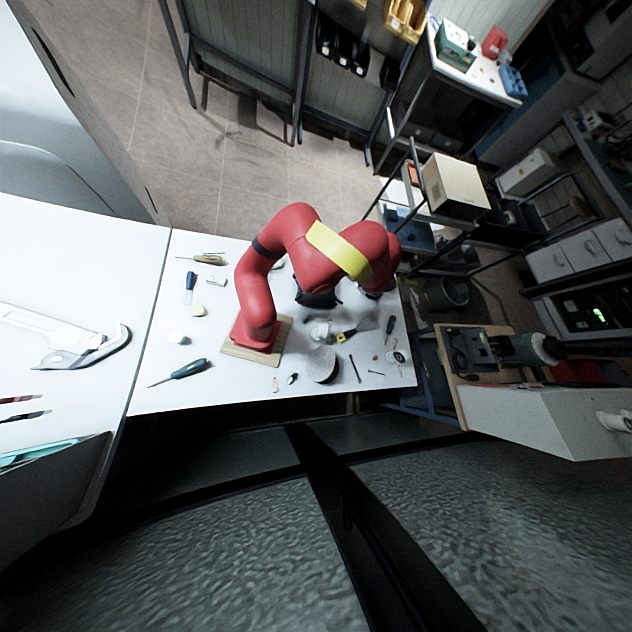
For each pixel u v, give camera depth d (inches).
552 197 112.81
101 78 63.96
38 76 22.58
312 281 11.57
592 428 23.09
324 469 25.38
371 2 66.36
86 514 18.33
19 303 20.99
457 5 71.39
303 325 29.30
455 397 30.39
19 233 22.80
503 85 75.20
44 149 24.62
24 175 25.92
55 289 21.99
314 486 21.94
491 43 75.13
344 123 89.57
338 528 16.43
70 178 27.08
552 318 95.51
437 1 70.18
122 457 21.98
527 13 75.58
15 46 22.85
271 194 71.42
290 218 12.23
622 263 78.31
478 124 151.20
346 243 10.69
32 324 20.25
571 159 109.47
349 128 91.35
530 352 32.32
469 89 71.36
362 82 81.94
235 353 24.66
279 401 50.55
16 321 19.96
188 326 24.44
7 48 22.55
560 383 28.14
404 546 14.92
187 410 44.21
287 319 28.25
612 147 94.24
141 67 69.86
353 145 97.16
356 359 30.29
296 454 31.29
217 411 45.81
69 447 16.27
